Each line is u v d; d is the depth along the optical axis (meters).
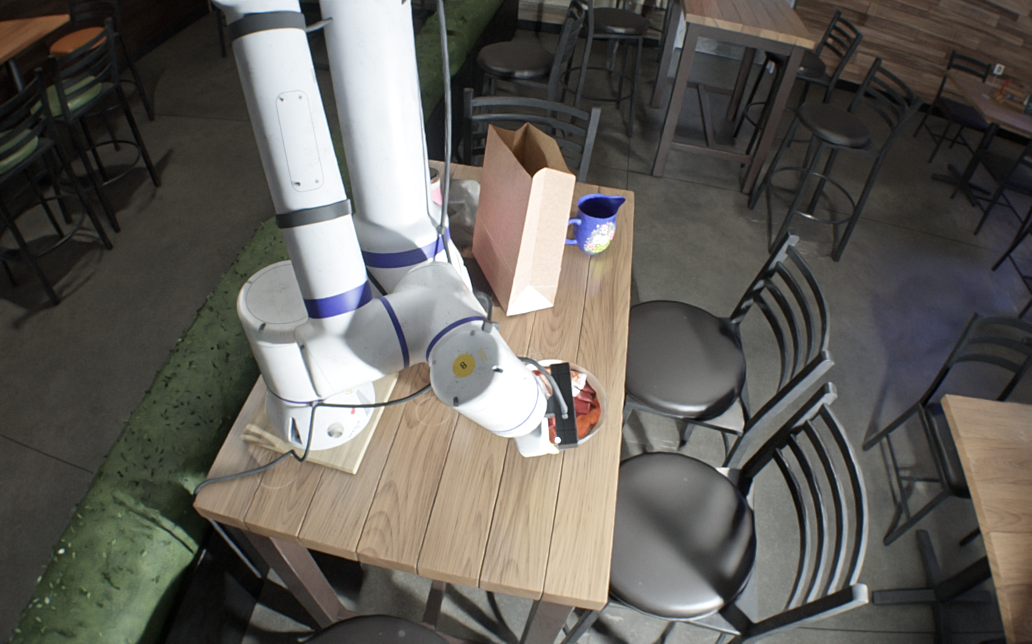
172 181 3.252
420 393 0.892
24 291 2.560
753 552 1.200
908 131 4.492
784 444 1.277
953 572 1.879
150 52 4.637
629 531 1.220
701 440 2.274
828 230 3.327
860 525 0.979
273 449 0.986
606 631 1.751
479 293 0.816
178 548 1.276
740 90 3.979
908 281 3.063
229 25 0.584
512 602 1.803
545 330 1.227
